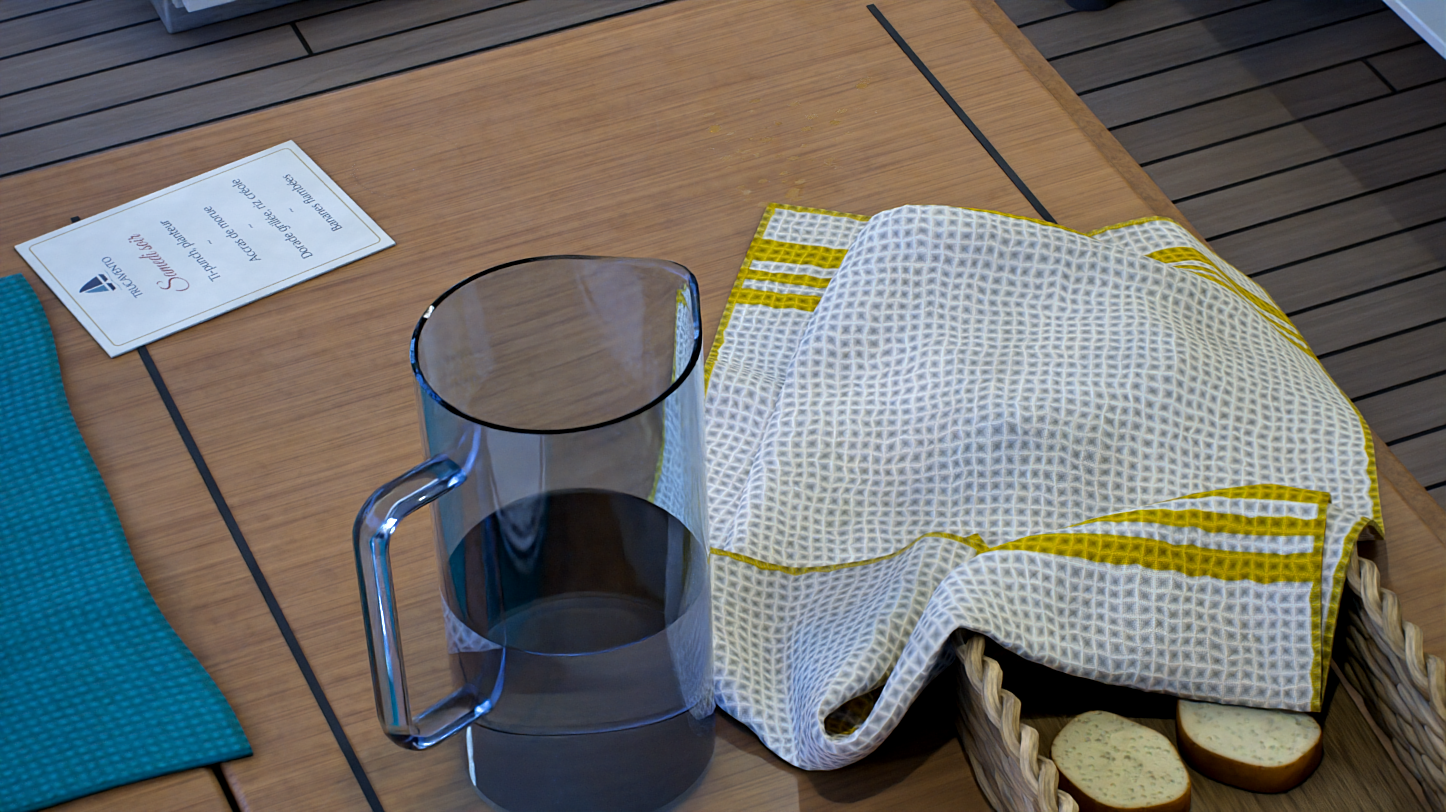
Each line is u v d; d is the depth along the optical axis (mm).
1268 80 3327
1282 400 1815
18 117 3356
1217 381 1807
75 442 1832
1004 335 1821
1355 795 1621
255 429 1843
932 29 2073
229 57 3413
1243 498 1662
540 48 2074
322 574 1763
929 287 1837
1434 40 2953
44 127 3343
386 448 1829
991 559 1638
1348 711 1659
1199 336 1833
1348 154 3242
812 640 1687
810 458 1787
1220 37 3378
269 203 1975
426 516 1791
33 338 1896
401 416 1846
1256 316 1871
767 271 1916
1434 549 1748
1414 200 3191
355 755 1674
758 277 1912
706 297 1906
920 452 1786
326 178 1990
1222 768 1623
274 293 1922
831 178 1976
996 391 1789
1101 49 3371
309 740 1683
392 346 1886
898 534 1765
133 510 1802
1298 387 1828
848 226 1941
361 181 1989
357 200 1977
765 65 2054
